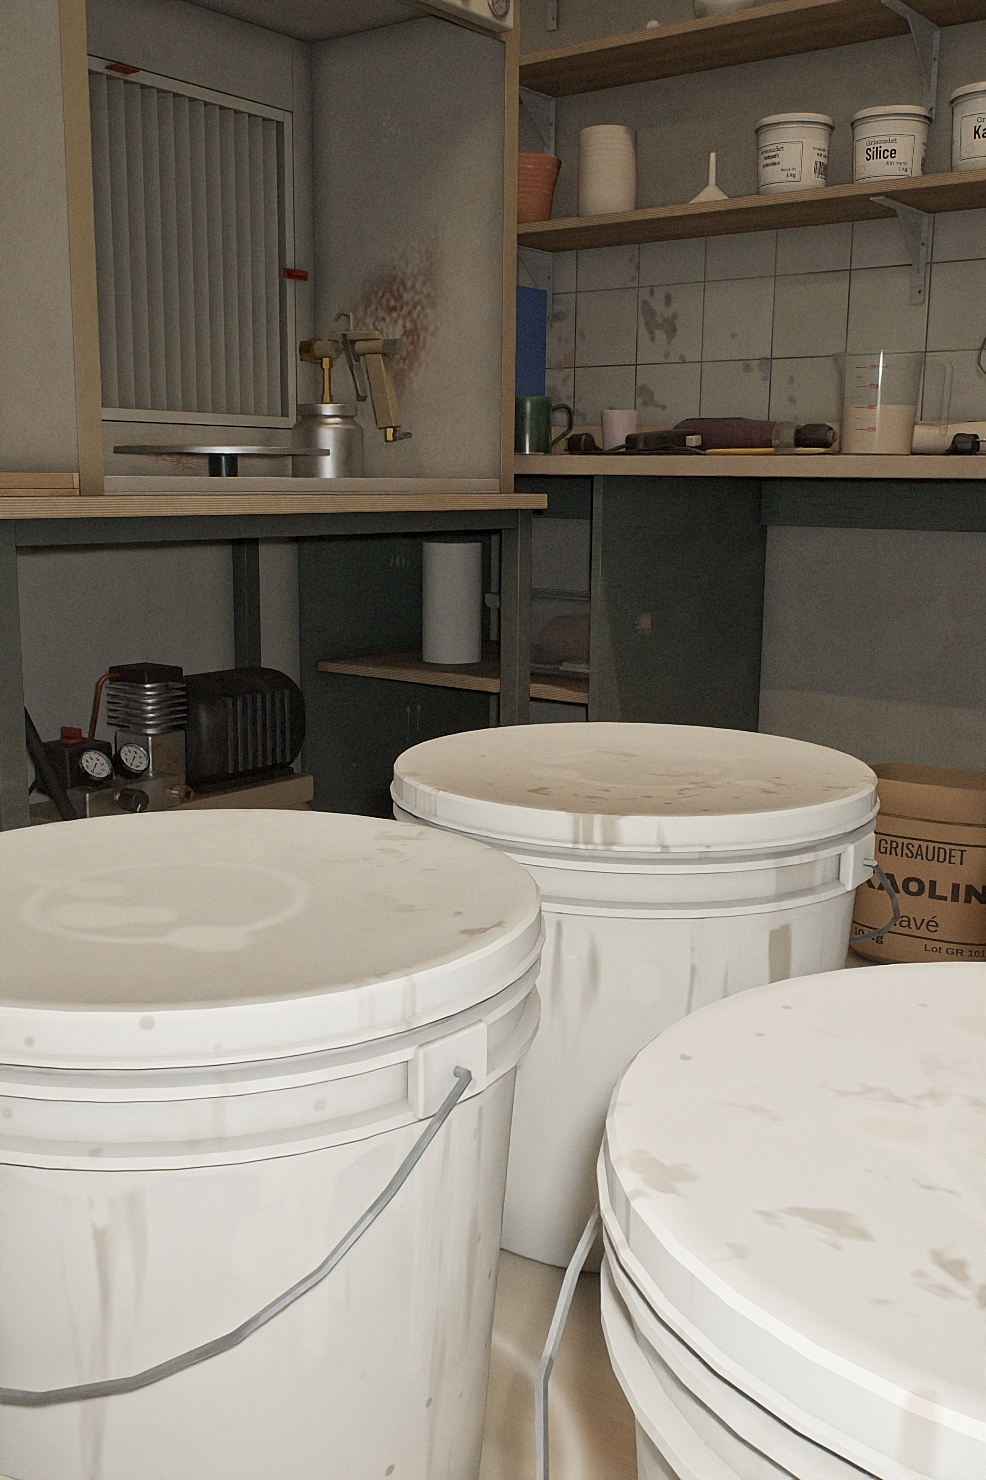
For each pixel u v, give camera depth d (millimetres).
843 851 720
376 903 541
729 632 2692
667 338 2838
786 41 2518
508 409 2190
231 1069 435
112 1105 432
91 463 1603
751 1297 280
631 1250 320
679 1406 312
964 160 2247
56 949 485
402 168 2260
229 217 2264
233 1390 464
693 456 2143
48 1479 472
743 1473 290
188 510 1664
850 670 2706
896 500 2568
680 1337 303
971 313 2474
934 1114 366
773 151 2434
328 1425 482
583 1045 712
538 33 2923
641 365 2882
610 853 683
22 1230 448
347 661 2782
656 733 906
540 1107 729
